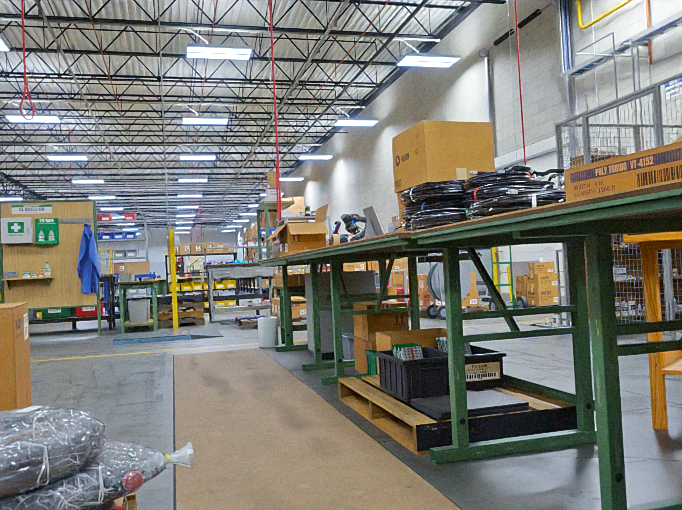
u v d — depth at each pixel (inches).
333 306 165.26
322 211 198.53
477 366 123.82
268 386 164.61
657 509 68.71
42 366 229.55
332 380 164.39
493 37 473.83
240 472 94.02
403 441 105.63
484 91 490.67
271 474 92.35
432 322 328.18
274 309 374.62
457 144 105.40
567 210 54.85
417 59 499.80
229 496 84.03
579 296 101.07
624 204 48.89
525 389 121.86
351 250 117.76
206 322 409.80
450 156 104.89
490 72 480.41
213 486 88.35
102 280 388.88
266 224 220.48
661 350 70.10
